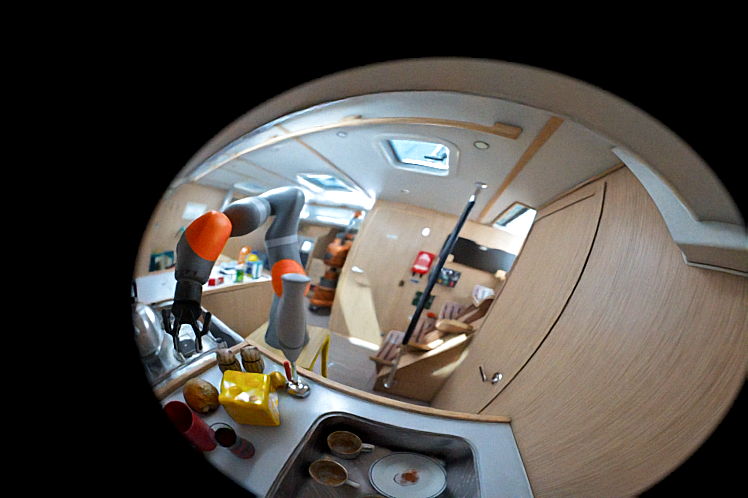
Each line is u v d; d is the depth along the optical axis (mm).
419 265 1742
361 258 1755
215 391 122
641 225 231
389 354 1521
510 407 447
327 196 1642
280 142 316
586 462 122
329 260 2082
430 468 279
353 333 1996
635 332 217
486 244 1726
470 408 674
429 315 1824
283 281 203
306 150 492
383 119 265
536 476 167
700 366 68
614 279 308
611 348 257
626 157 155
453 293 1868
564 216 604
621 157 172
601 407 198
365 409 334
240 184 896
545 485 127
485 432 348
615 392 193
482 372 670
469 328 1161
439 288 1853
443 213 1624
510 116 222
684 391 73
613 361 237
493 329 917
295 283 209
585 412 222
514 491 136
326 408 288
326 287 2240
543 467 181
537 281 684
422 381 1280
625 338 234
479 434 338
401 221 1651
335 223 2400
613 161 244
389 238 1701
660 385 120
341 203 1975
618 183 280
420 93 145
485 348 895
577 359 331
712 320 70
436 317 1940
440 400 1129
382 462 263
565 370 347
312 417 243
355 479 177
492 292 1698
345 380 1281
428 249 1742
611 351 253
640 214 228
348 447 282
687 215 78
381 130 385
